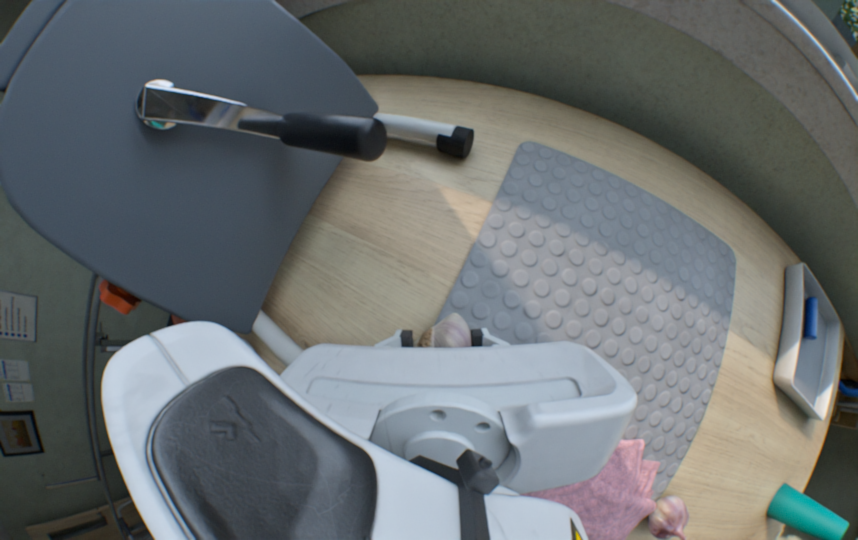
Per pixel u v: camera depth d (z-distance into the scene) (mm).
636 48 133
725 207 150
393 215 251
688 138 177
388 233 247
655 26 95
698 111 136
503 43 229
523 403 79
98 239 59
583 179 206
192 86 77
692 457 107
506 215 217
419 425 70
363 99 218
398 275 233
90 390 357
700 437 111
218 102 87
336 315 240
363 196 268
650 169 190
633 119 221
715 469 87
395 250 240
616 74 181
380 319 227
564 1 133
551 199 210
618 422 54
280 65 120
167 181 92
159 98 56
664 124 190
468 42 251
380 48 317
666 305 157
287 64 124
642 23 103
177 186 100
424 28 251
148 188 82
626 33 126
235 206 151
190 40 57
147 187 81
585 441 56
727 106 98
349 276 246
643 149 197
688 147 187
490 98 263
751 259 126
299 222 228
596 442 56
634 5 87
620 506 101
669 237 168
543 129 234
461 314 206
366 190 269
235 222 157
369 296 235
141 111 52
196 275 138
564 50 194
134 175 70
